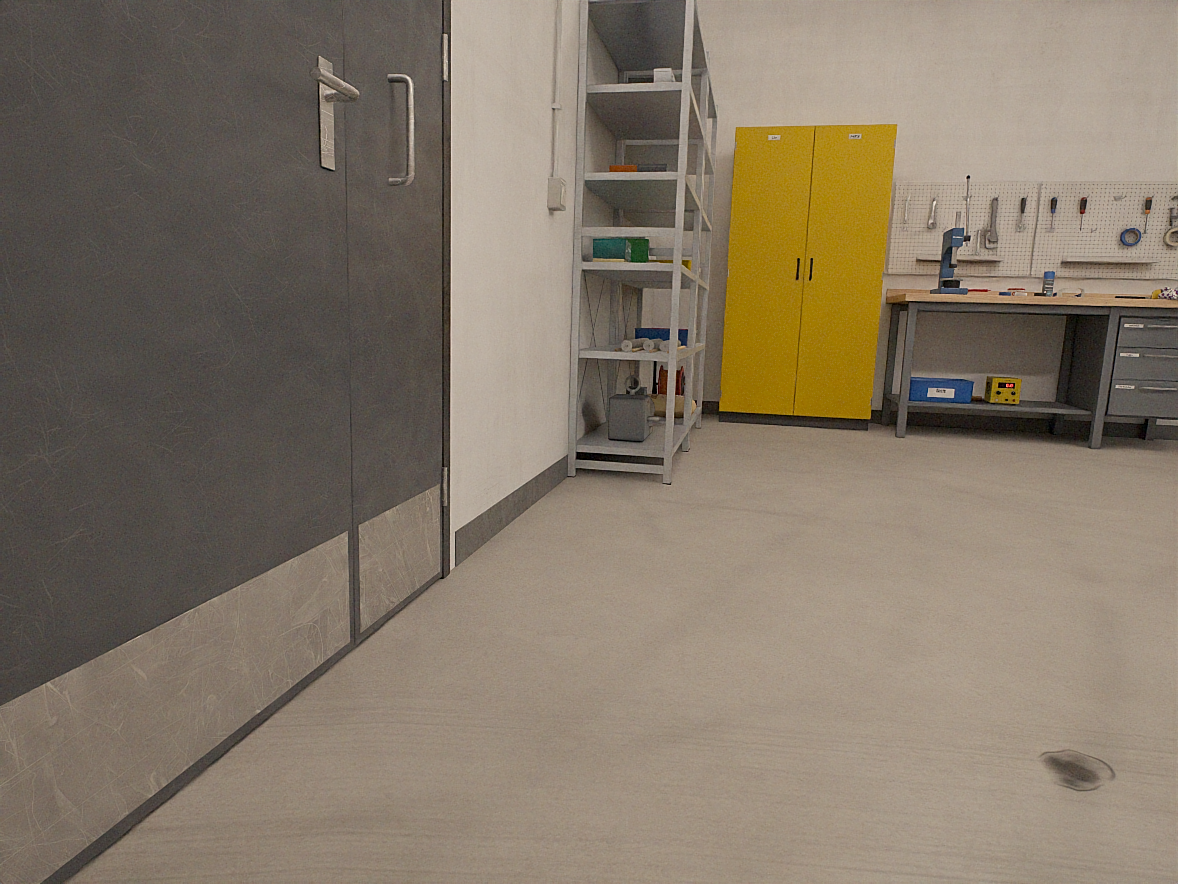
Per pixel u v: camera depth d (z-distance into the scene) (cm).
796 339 513.3
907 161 527.9
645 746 125.4
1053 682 153.2
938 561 230.8
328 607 145.5
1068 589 209.3
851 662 159.4
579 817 107.1
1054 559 236.7
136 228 95.2
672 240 568.7
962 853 102.2
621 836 103.4
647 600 190.9
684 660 157.8
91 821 94.2
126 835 100.5
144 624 100.7
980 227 522.9
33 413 83.2
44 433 84.6
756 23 534.3
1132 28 489.3
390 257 160.9
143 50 94.5
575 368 327.8
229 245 112.0
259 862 96.4
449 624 172.2
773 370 519.5
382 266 157.8
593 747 124.7
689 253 395.4
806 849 102.0
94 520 91.9
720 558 226.8
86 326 89.0
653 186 327.4
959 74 513.3
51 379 85.0
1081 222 507.4
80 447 89.3
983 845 104.0
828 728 132.9
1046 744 130.0
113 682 96.2
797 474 358.2
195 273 105.7
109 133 90.4
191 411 106.7
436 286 184.8
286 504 130.2
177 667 107.1
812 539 250.1
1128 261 499.3
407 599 180.3
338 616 149.4
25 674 84.3
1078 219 510.0
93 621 92.7
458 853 99.1
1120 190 502.5
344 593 151.1
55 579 87.2
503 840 101.9
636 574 210.1
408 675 147.3
